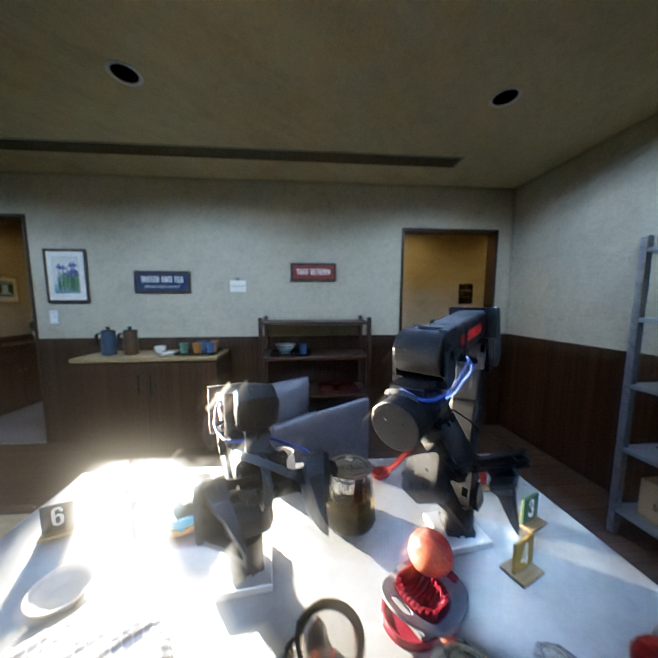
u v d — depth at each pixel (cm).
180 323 262.5
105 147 201.8
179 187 249.7
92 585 45.9
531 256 256.5
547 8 106.7
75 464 227.7
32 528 57.6
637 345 146.6
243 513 43.0
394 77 139.2
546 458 235.2
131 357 226.3
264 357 235.6
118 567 49.1
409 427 31.4
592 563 49.7
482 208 274.5
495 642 38.1
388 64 131.6
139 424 231.0
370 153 209.5
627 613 41.7
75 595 43.8
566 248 222.7
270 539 53.1
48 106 159.2
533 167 231.7
